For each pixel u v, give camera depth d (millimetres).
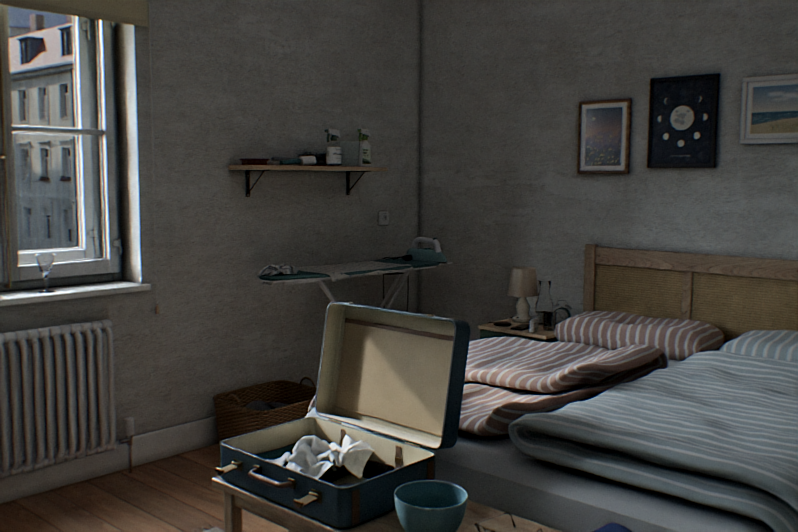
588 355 3356
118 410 3792
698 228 4025
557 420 2312
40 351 3447
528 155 4650
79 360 3501
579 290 4494
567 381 2865
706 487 2033
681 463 2047
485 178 4862
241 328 4272
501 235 4815
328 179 4638
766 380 2948
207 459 3959
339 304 2778
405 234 5150
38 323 3487
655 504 2084
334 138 4446
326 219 4651
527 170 4661
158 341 3918
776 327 3765
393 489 2245
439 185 5101
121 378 3791
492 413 2495
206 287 4094
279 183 4383
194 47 3939
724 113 3899
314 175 4559
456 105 4966
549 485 2265
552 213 4573
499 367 3124
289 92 4385
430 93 5095
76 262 3723
